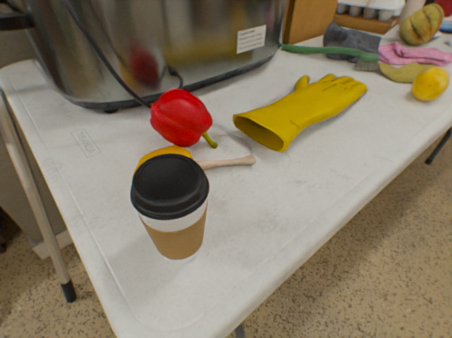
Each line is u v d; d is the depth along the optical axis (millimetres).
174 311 242
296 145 423
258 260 280
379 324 908
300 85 517
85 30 315
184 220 211
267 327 892
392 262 1072
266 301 952
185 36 431
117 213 320
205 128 376
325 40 740
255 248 290
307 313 926
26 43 447
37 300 943
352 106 516
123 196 340
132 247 288
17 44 672
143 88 443
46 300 943
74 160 388
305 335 878
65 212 321
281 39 622
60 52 384
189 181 217
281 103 440
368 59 609
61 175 367
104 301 249
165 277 264
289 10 705
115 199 336
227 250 287
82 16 352
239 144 422
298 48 700
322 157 403
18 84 556
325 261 1068
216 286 259
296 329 890
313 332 885
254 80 592
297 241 297
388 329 899
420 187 1378
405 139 441
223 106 507
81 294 958
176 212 201
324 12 780
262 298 273
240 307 248
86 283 987
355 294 977
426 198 1324
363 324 906
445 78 494
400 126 468
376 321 915
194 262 276
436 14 704
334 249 1108
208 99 526
